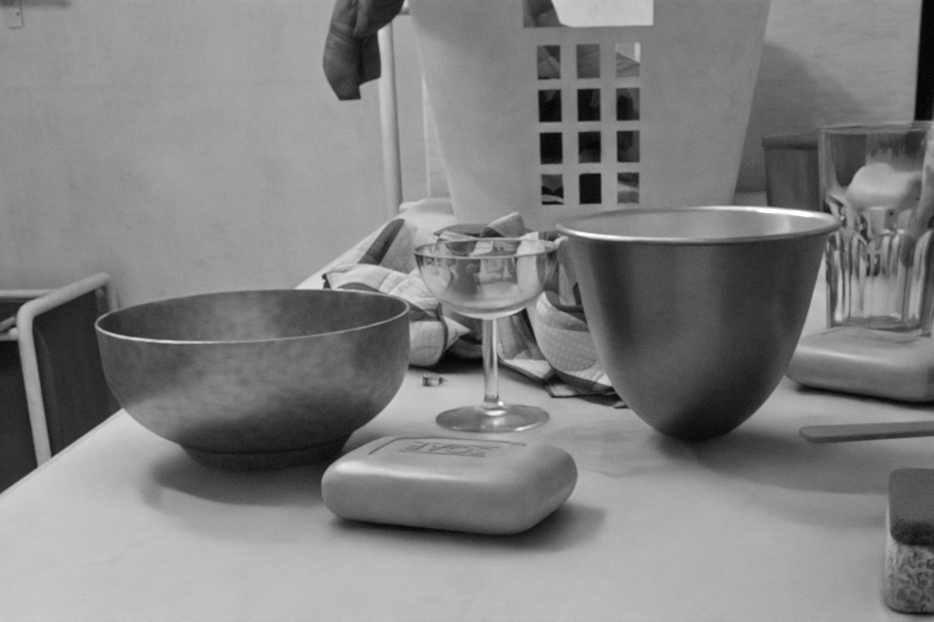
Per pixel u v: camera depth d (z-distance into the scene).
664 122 1.273
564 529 0.566
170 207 2.482
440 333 0.832
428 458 0.566
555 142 1.372
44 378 2.222
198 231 2.494
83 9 2.373
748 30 1.260
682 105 1.267
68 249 2.521
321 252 2.493
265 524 0.581
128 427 0.737
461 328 0.836
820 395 0.765
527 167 1.298
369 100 2.396
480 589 0.506
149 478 0.648
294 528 0.575
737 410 0.654
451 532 0.566
